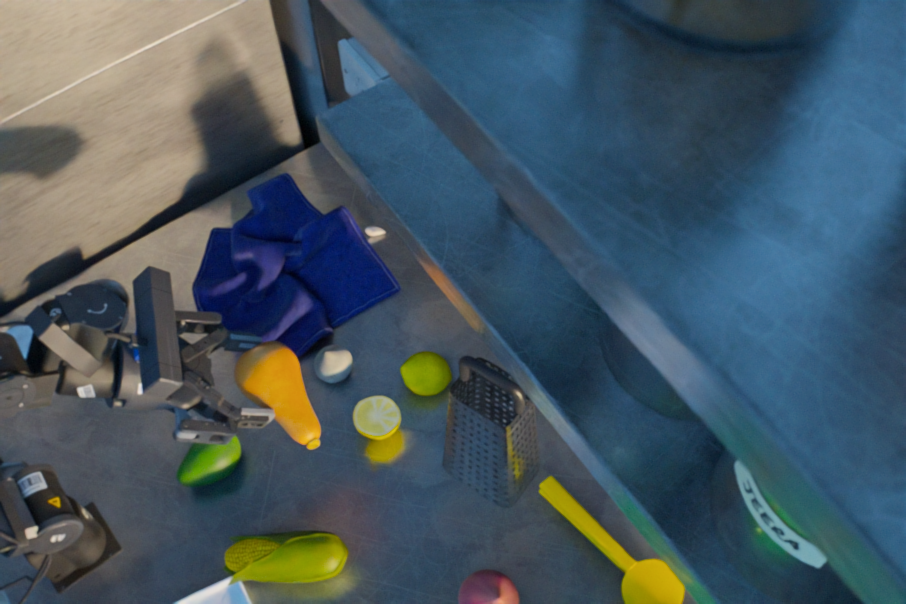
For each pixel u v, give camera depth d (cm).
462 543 114.9
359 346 129.4
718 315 29.9
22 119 114.8
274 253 130.8
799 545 45.7
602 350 60.5
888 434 27.6
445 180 68.7
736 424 29.2
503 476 110.2
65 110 118.0
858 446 27.4
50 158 121.8
